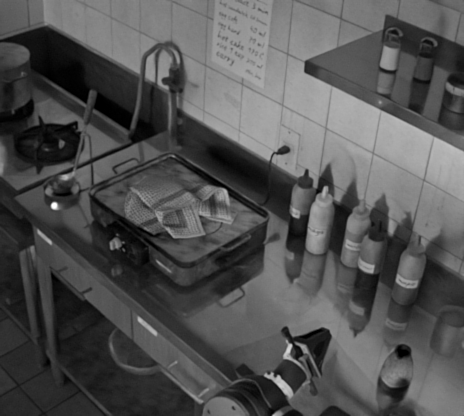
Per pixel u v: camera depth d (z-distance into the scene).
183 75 2.334
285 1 1.907
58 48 2.800
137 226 1.919
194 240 1.891
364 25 1.755
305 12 1.873
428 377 1.663
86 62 2.692
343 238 2.050
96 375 2.429
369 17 1.735
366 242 1.822
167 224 1.921
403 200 1.879
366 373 1.668
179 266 1.815
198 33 2.205
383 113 1.819
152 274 1.901
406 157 1.819
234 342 1.729
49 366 2.666
